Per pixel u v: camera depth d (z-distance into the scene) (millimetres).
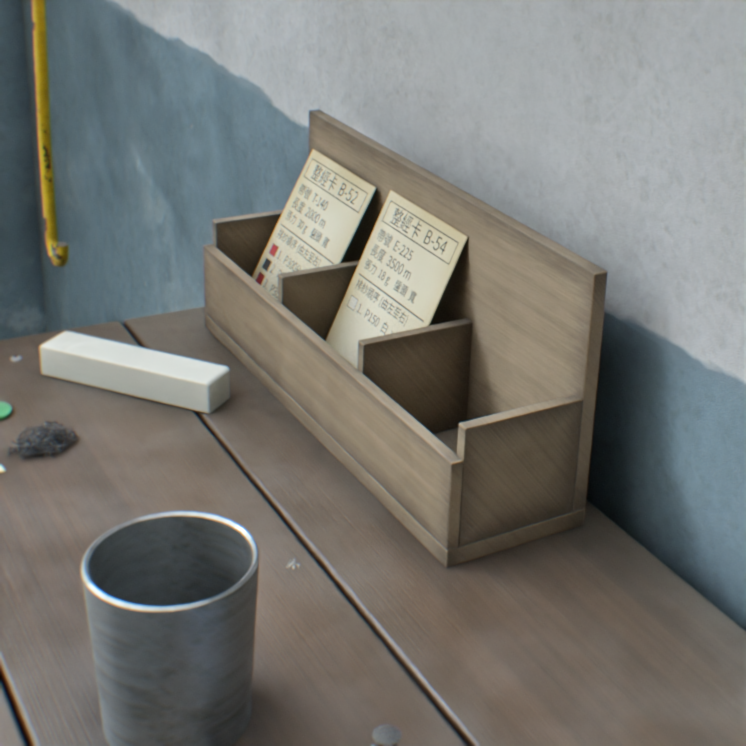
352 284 957
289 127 1224
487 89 917
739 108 703
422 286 893
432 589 754
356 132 999
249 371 997
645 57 764
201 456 877
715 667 704
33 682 662
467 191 962
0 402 923
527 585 763
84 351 957
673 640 724
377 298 929
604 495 868
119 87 1670
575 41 820
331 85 1133
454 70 952
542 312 810
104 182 1797
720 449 759
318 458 883
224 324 1027
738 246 720
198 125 1438
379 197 970
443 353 879
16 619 707
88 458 866
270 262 1040
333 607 733
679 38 736
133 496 826
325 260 983
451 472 751
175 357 957
